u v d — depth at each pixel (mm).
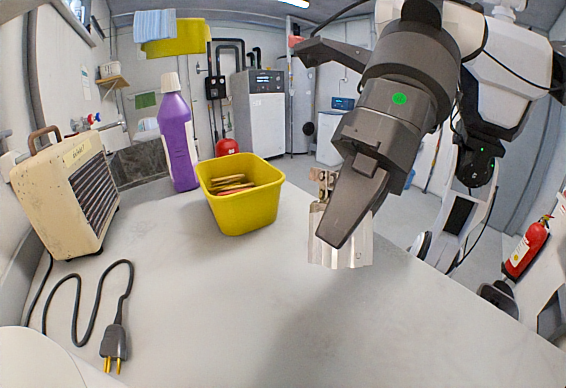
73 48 431
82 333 121
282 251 278
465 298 162
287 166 2909
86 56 615
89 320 140
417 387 93
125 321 157
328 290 215
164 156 1230
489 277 903
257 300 207
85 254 218
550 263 323
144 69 1912
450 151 461
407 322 160
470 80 268
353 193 119
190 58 2222
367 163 111
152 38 911
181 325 169
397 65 107
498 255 1049
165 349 140
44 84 267
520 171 998
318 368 134
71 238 194
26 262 147
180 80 2290
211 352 147
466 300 159
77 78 532
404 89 102
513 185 1096
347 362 135
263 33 2642
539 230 469
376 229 1606
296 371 132
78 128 568
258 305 201
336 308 193
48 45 232
